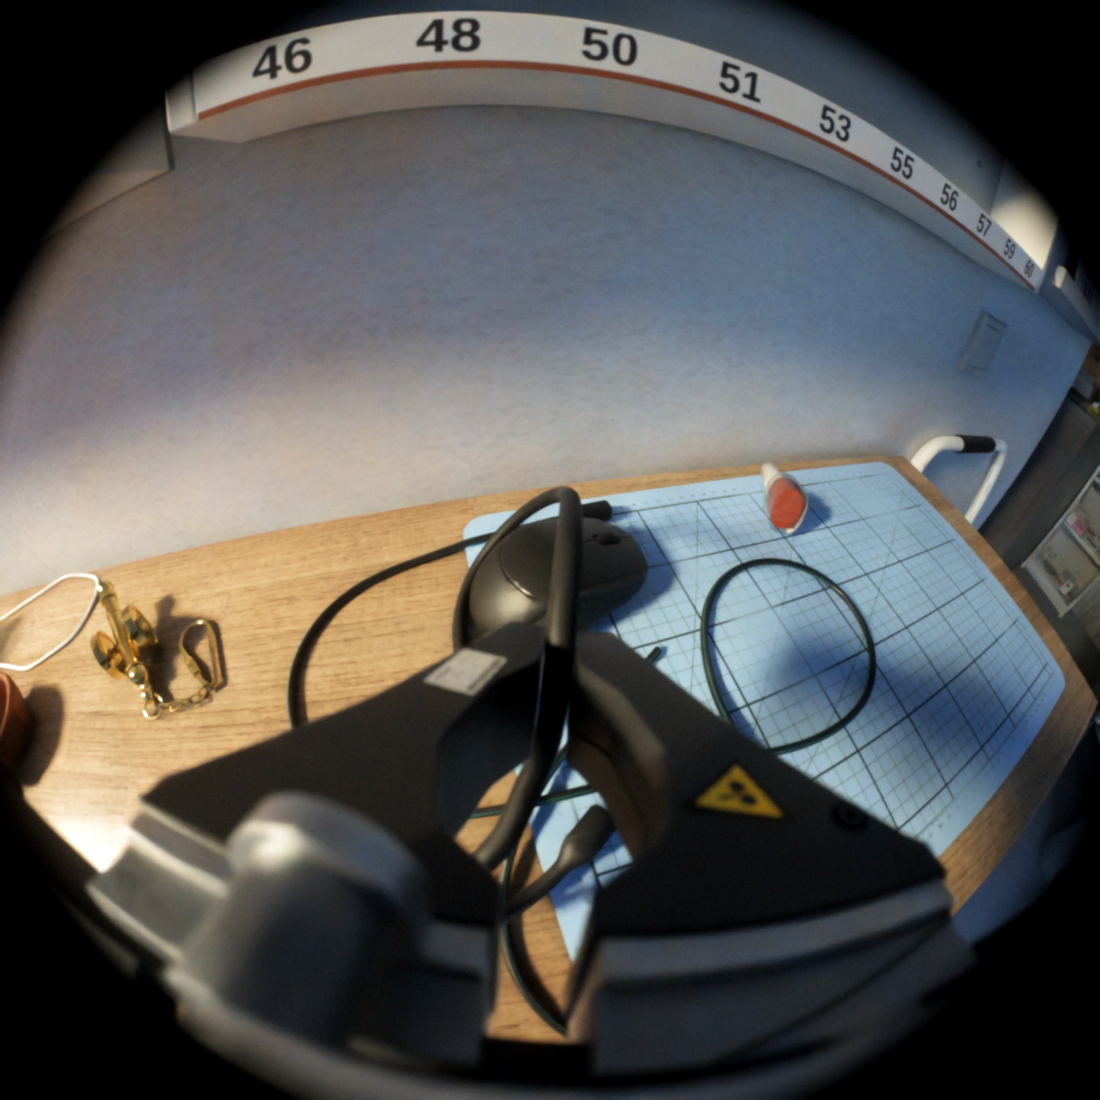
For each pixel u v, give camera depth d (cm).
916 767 16.3
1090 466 90.8
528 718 8.5
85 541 22.1
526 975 11.4
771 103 9.6
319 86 6.9
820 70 11.3
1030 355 33.2
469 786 6.6
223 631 20.9
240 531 27.5
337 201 14.9
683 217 19.5
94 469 18.9
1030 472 93.8
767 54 11.0
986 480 52.0
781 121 10.2
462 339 22.7
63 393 14.4
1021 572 148.3
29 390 12.7
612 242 20.2
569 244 19.8
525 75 8.8
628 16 9.6
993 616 23.3
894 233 20.7
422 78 8.3
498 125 14.1
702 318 24.9
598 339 24.7
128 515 22.6
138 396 17.5
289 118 9.3
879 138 10.3
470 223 17.8
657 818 5.1
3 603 18.7
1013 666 20.0
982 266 22.8
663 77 8.9
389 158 14.1
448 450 28.1
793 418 33.5
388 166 14.4
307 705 18.6
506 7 8.8
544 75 8.8
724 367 28.2
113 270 11.8
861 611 23.7
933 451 39.9
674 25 10.0
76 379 14.5
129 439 19.0
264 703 18.3
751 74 8.6
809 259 22.4
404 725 5.5
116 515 22.1
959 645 21.6
